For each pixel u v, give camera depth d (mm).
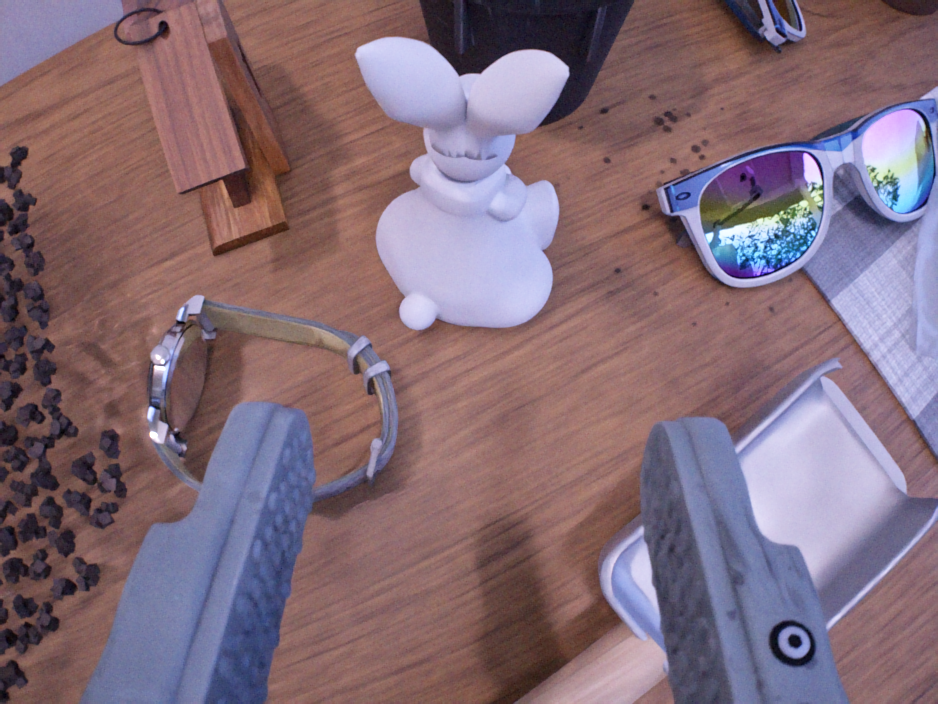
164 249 235
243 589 72
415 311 208
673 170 249
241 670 69
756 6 284
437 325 227
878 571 159
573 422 216
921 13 289
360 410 217
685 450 90
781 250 223
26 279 231
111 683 57
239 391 218
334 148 250
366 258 234
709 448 89
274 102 257
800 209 218
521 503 208
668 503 89
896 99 269
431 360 223
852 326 226
